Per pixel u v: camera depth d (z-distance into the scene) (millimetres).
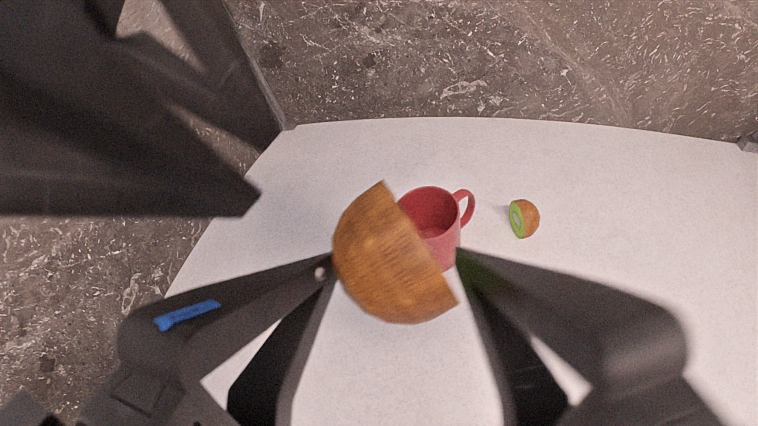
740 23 161
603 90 377
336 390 279
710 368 142
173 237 484
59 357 240
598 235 303
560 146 428
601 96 388
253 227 517
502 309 57
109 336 334
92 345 300
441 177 461
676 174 304
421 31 436
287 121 740
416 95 559
